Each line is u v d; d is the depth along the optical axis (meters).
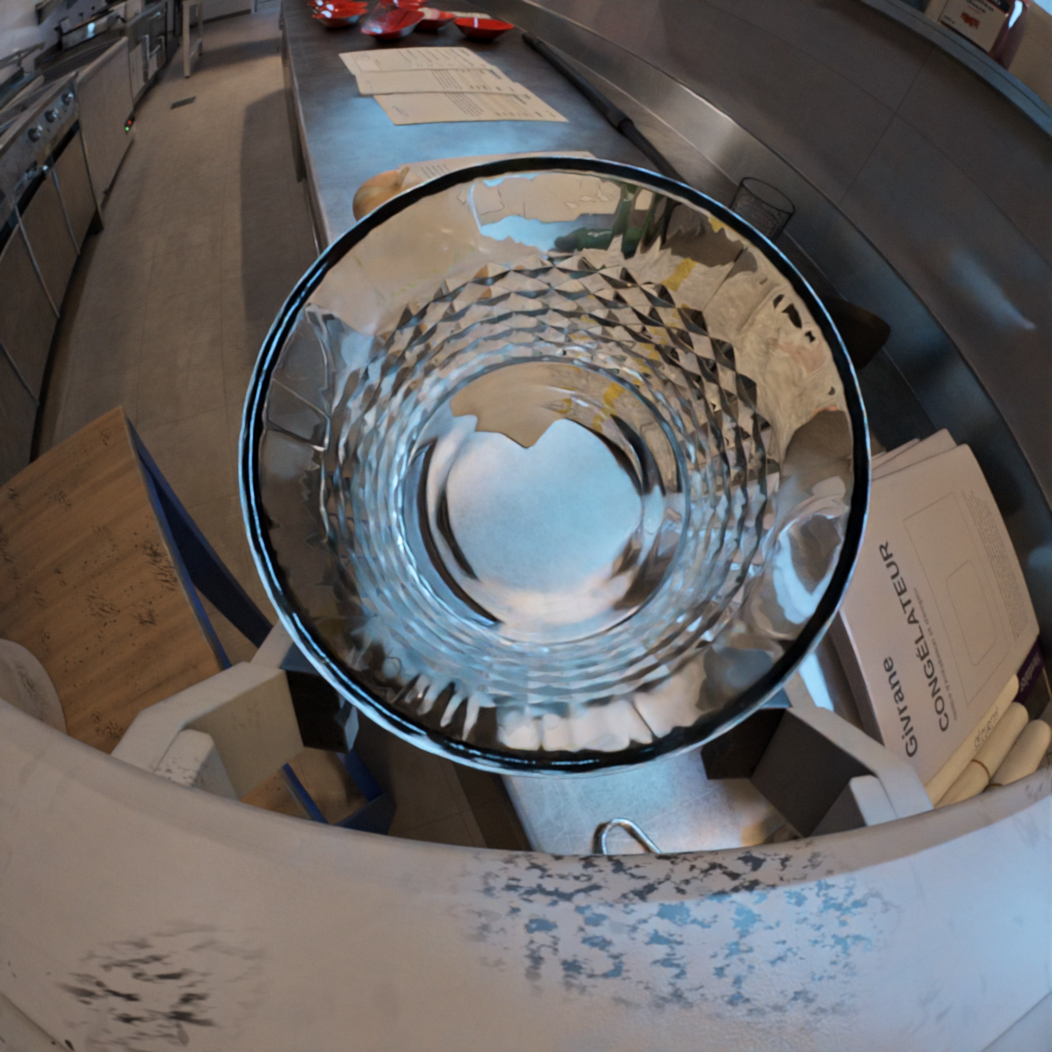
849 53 0.445
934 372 0.557
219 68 2.723
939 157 0.421
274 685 0.073
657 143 0.776
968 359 0.510
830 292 0.658
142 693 0.260
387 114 0.659
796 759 0.073
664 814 0.315
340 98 0.679
